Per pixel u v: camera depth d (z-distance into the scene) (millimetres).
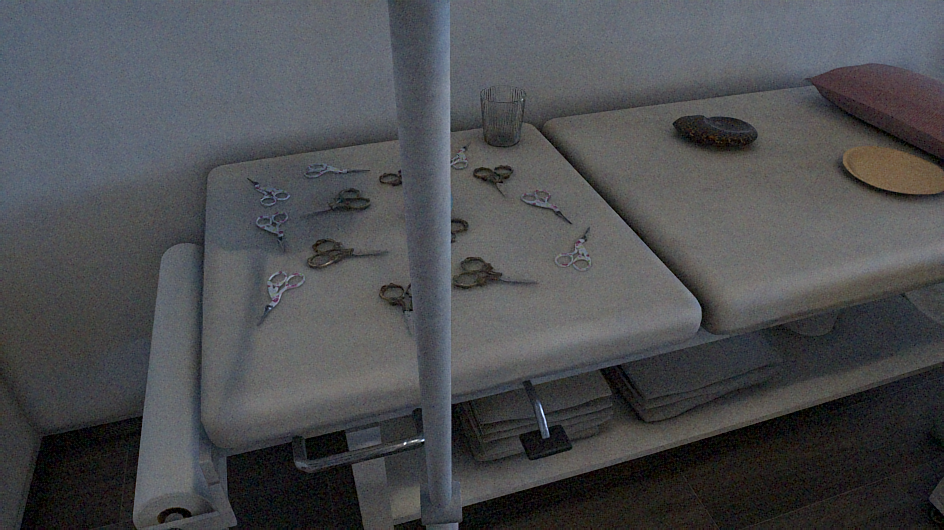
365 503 928
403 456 1181
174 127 1157
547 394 1117
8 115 1059
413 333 805
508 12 1218
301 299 860
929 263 947
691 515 1349
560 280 888
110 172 1168
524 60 1284
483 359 782
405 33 144
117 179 1179
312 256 928
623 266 913
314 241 971
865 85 1256
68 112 1087
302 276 894
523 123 1306
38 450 1413
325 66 1176
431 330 240
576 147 1224
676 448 1490
